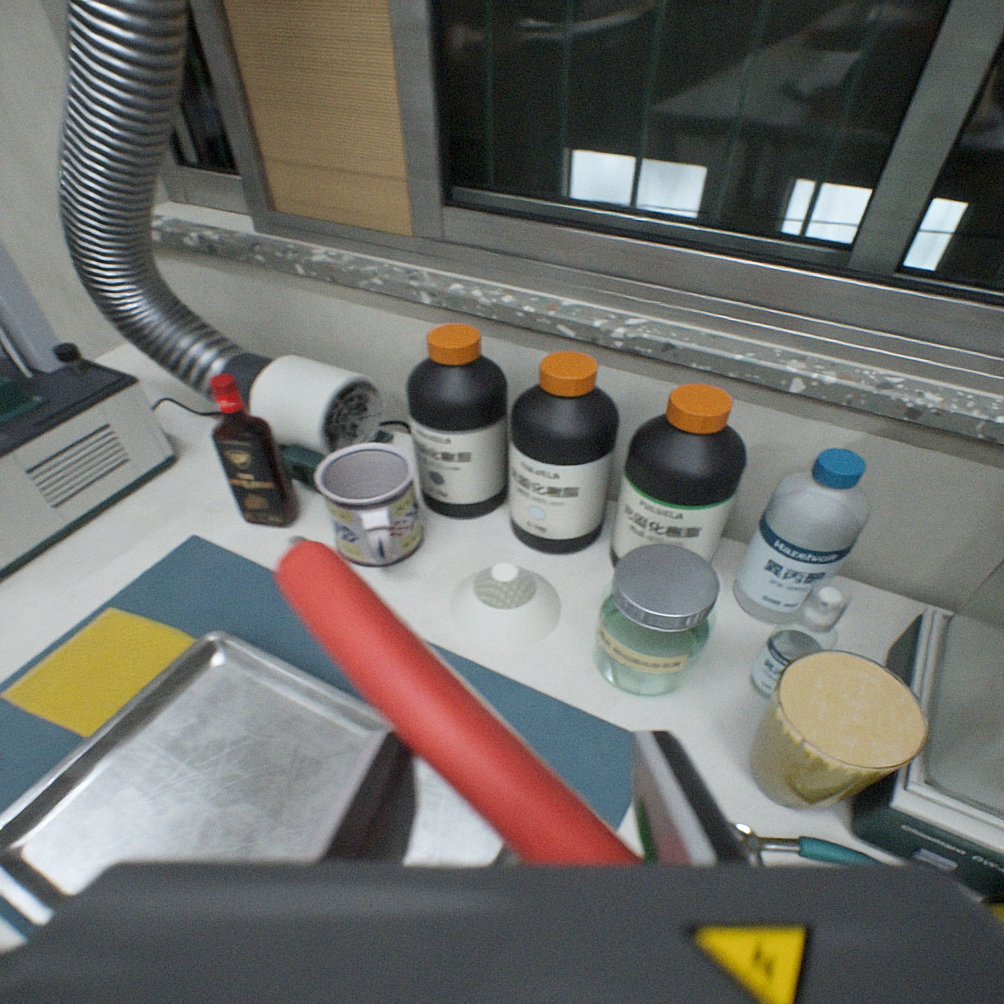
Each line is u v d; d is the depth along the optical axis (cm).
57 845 43.5
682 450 48.6
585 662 54.5
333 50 55.3
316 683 50.4
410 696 11.3
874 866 7.0
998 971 5.7
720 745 49.0
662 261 54.2
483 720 11.6
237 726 49.9
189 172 76.9
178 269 80.7
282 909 6.6
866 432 52.6
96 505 66.9
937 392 48.3
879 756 36.4
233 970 5.8
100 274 63.2
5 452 56.8
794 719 38.2
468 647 55.6
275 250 69.2
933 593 60.0
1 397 58.5
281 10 55.1
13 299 60.1
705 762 48.0
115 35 44.1
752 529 65.2
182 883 6.9
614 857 11.1
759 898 6.6
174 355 70.4
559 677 53.4
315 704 51.0
